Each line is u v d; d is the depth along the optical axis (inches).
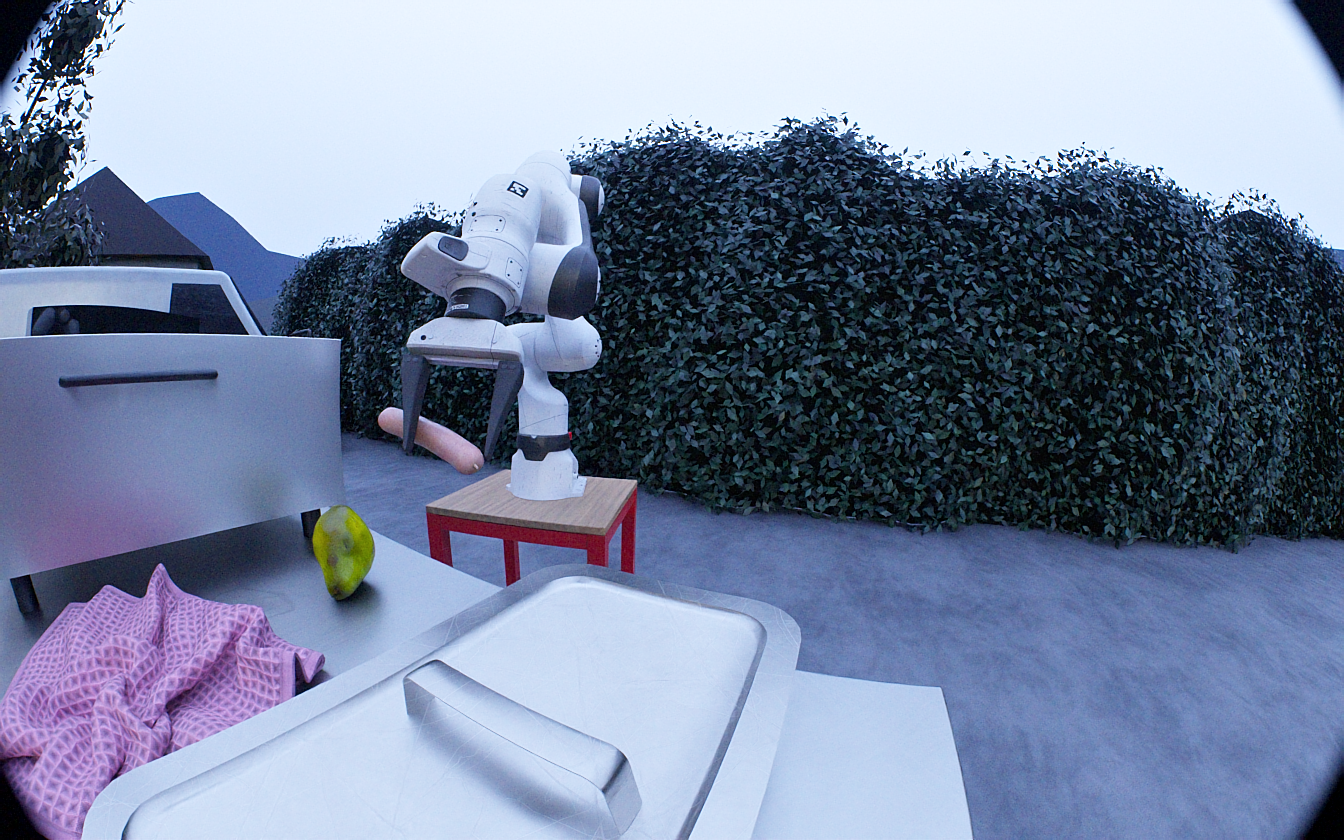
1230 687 17.76
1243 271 52.89
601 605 9.56
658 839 3.61
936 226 101.19
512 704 4.70
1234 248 52.23
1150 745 19.22
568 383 135.91
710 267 104.67
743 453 114.73
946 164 112.56
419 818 3.25
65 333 14.40
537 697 6.13
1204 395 54.24
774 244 104.93
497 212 15.45
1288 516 44.08
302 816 2.52
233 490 11.26
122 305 64.61
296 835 2.21
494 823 3.51
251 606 7.35
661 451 124.60
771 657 7.37
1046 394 91.52
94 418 5.51
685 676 7.07
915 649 50.85
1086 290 78.40
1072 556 76.12
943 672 44.55
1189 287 57.55
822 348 104.93
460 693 4.69
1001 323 90.15
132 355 6.84
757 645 8.11
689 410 114.47
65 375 3.94
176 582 8.35
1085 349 83.53
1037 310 82.50
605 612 9.25
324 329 210.27
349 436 203.12
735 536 99.67
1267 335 45.87
